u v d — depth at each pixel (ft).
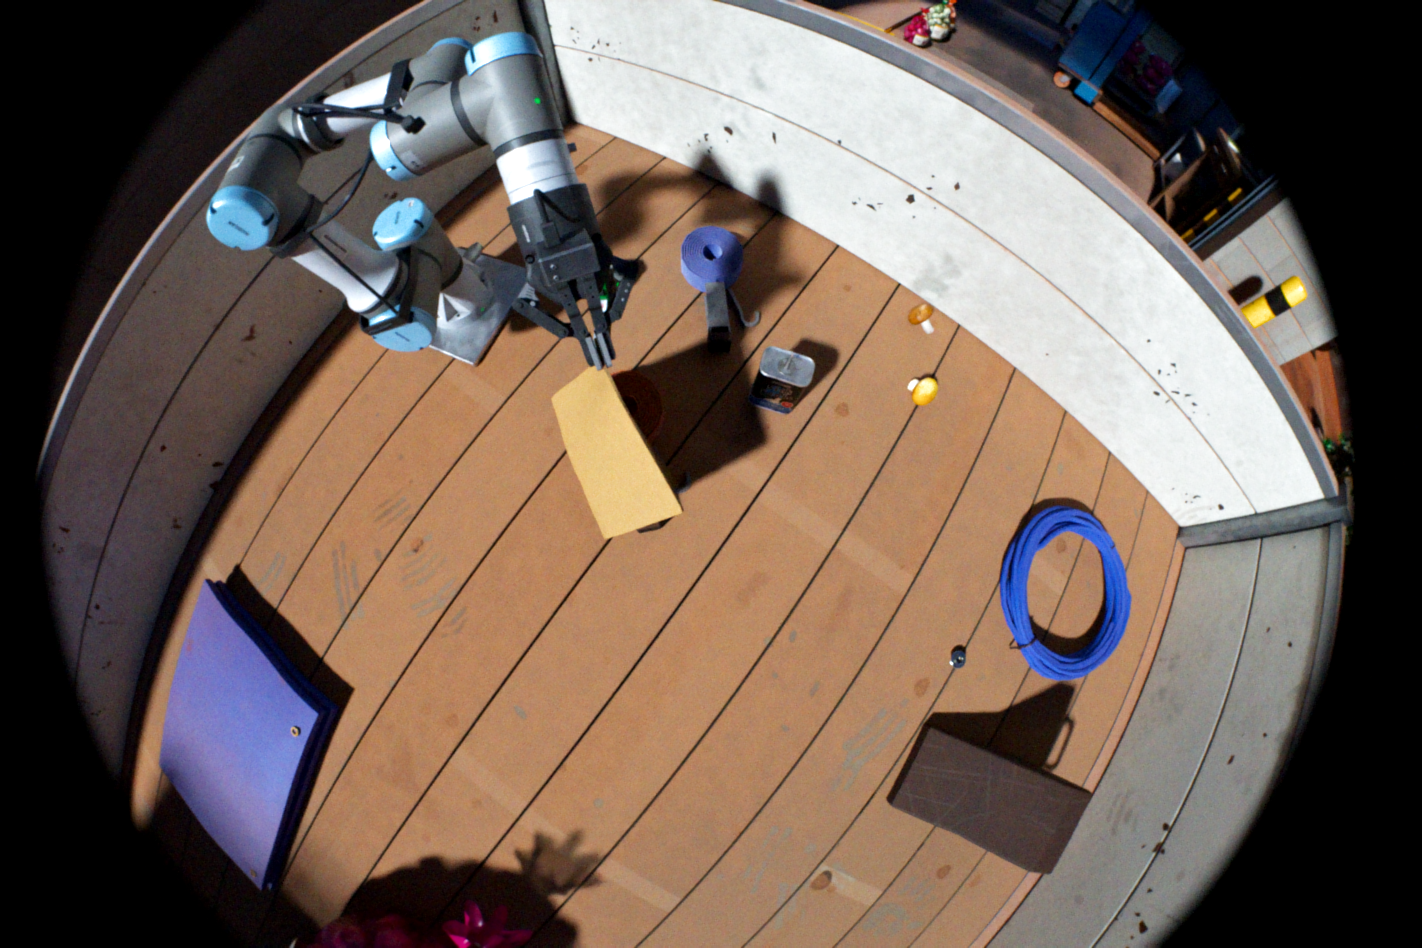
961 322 2.253
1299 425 0.952
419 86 0.824
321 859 1.513
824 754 1.785
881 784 1.759
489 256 2.309
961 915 1.559
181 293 1.222
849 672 1.871
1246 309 3.171
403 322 1.475
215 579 1.831
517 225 1.020
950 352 2.249
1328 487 0.898
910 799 1.653
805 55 1.435
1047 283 1.671
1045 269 1.618
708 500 2.027
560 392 1.766
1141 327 1.444
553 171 0.951
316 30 2.522
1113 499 2.093
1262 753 0.832
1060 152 1.134
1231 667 1.290
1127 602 1.827
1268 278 2.966
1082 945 1.009
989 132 1.278
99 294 2.064
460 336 2.138
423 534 1.951
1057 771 1.746
